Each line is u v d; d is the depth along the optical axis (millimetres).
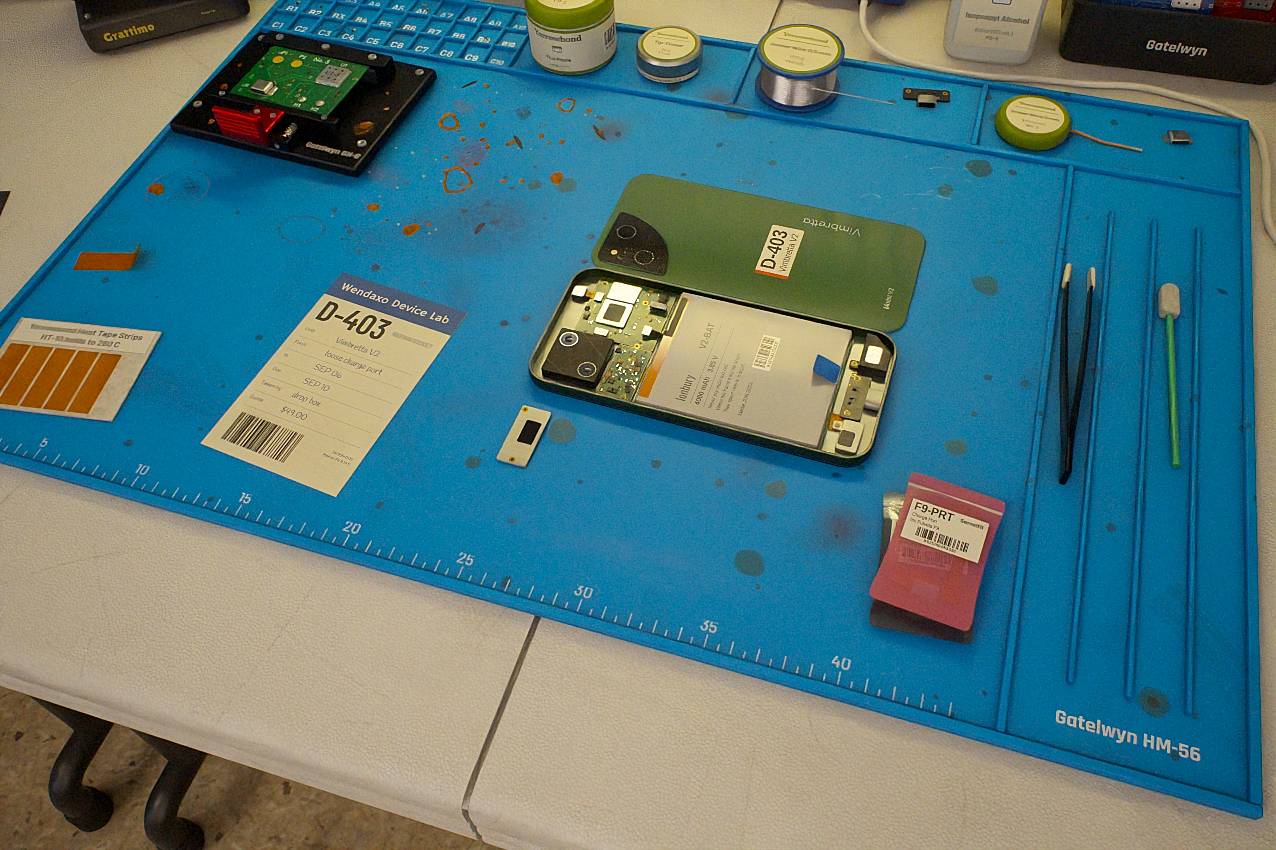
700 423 447
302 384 476
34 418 471
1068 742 369
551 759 374
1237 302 484
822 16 632
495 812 367
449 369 478
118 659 403
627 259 512
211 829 1230
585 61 595
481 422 460
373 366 481
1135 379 460
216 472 450
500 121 581
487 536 426
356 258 523
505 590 412
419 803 379
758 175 547
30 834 1234
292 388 475
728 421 447
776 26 628
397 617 409
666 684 389
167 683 397
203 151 576
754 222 525
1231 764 362
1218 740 367
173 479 449
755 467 441
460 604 412
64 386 480
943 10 631
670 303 493
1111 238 508
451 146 570
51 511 444
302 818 1233
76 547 434
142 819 1240
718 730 378
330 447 455
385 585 418
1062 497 427
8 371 486
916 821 357
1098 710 375
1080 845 351
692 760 372
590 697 387
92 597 420
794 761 371
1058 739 369
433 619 408
